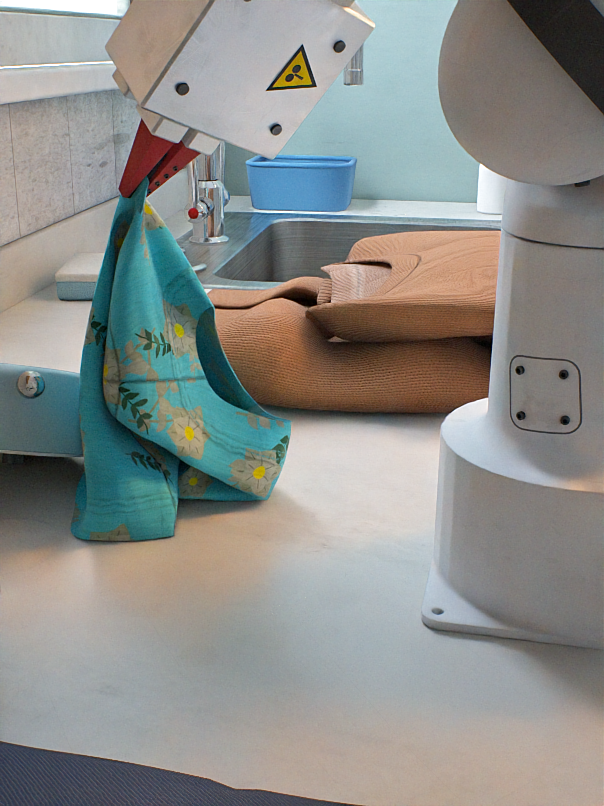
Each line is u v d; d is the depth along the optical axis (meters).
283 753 0.365
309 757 0.363
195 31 0.423
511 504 0.423
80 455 0.569
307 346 0.702
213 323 0.548
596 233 0.392
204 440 0.536
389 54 1.598
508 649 0.429
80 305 0.992
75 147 1.139
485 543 0.438
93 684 0.404
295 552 0.511
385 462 0.622
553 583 0.426
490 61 0.301
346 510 0.558
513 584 0.434
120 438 0.529
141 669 0.414
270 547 0.516
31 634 0.438
